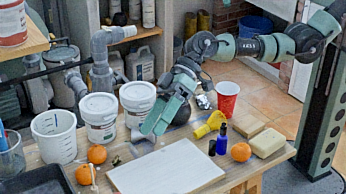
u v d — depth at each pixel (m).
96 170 1.125
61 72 1.892
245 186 1.184
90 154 1.122
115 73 1.578
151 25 2.691
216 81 2.994
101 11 2.814
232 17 3.430
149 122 0.978
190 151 1.180
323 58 1.550
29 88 1.847
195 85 0.937
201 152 1.177
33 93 1.846
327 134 1.647
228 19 3.415
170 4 2.599
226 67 3.175
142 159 1.145
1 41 1.144
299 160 1.840
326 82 1.571
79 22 2.489
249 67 3.185
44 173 1.061
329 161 1.774
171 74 0.956
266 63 3.123
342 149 2.372
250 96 2.835
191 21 3.147
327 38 1.073
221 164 1.160
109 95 1.221
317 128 1.680
